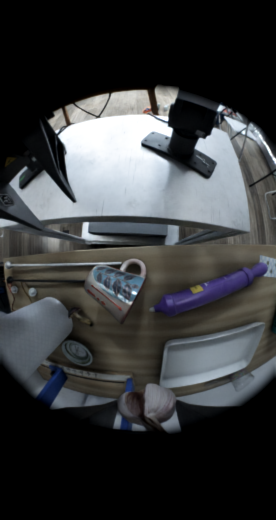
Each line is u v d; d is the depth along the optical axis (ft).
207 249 0.781
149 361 0.819
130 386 0.689
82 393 0.856
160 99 3.053
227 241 3.376
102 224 2.565
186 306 0.652
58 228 3.386
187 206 0.732
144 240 2.904
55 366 0.795
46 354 0.457
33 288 0.781
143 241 2.905
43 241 3.405
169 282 0.791
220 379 0.837
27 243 3.411
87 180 0.727
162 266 0.787
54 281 0.763
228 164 0.711
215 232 1.106
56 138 0.204
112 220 0.862
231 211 0.730
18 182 0.722
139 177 0.725
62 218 0.745
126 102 3.084
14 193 0.249
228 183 0.720
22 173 0.686
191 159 0.683
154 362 0.820
